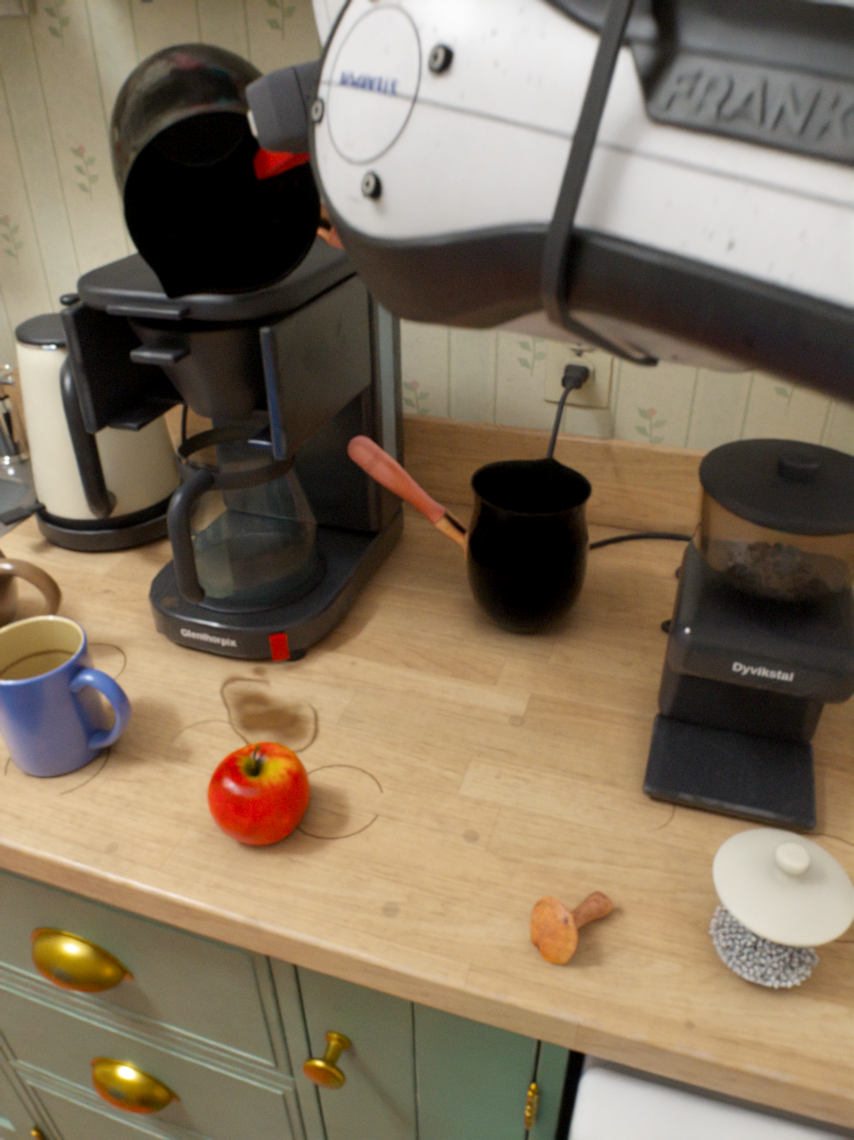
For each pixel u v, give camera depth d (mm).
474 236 179
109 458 866
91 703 631
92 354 651
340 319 675
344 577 791
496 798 617
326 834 590
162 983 686
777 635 533
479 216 179
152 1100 798
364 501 834
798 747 635
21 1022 843
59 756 624
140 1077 803
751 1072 453
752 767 618
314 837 588
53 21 879
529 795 619
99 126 926
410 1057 621
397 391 829
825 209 134
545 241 169
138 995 714
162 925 633
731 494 513
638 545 912
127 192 429
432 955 512
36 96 930
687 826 593
